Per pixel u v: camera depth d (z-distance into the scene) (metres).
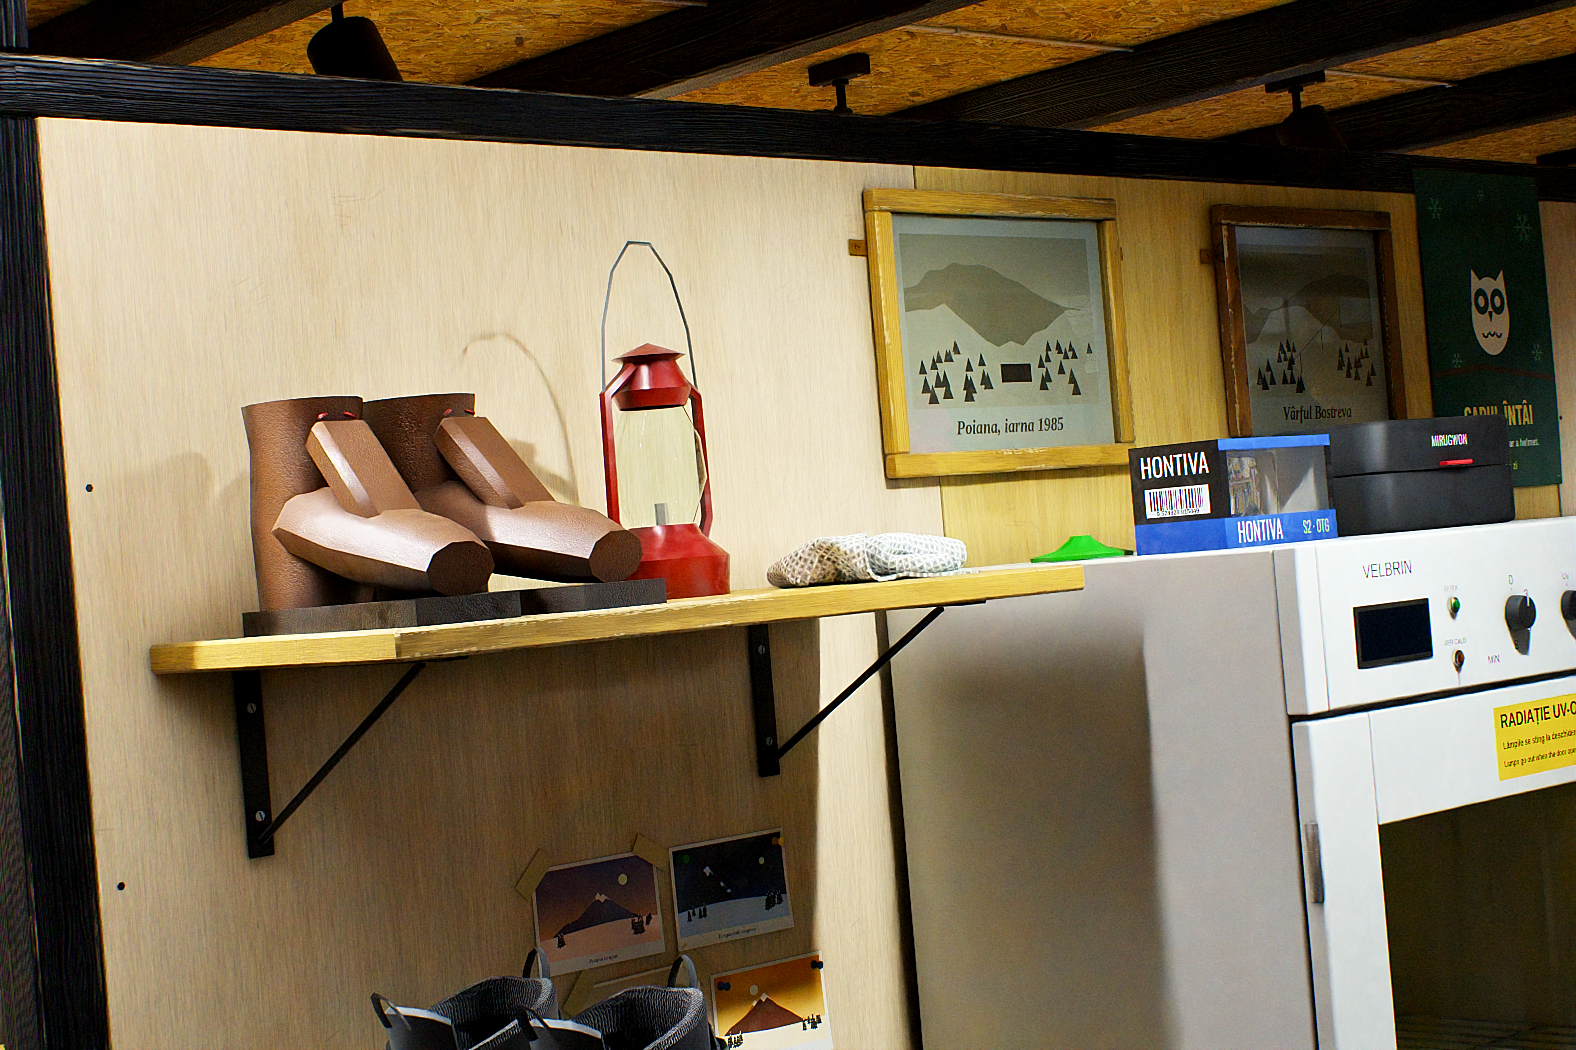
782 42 4.362
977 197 2.891
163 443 2.221
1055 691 2.601
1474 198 3.587
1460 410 3.532
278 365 2.302
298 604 2.137
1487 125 5.980
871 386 2.791
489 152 2.472
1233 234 3.194
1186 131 6.374
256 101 2.304
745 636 2.648
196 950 2.211
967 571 2.377
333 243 2.348
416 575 1.999
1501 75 5.948
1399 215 3.473
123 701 2.180
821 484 2.733
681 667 2.589
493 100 2.479
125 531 2.192
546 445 2.494
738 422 2.661
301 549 2.113
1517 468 3.615
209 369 2.255
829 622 2.727
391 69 3.982
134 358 2.208
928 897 2.738
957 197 2.869
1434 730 2.517
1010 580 2.396
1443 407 3.506
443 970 2.377
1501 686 2.632
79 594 2.160
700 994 2.018
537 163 2.509
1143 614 2.517
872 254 2.790
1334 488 2.842
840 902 2.712
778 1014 2.642
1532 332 3.664
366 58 3.968
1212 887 2.475
